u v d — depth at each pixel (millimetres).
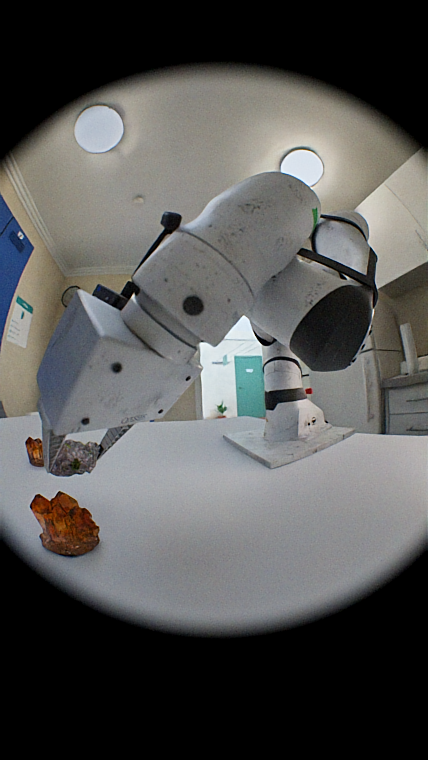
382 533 64
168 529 133
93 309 86
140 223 1357
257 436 514
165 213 105
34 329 1229
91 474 235
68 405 75
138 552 88
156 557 86
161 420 1759
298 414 430
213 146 712
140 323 110
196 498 210
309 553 79
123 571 60
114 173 779
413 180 359
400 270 689
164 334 113
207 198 1186
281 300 160
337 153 609
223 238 100
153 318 110
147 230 1463
